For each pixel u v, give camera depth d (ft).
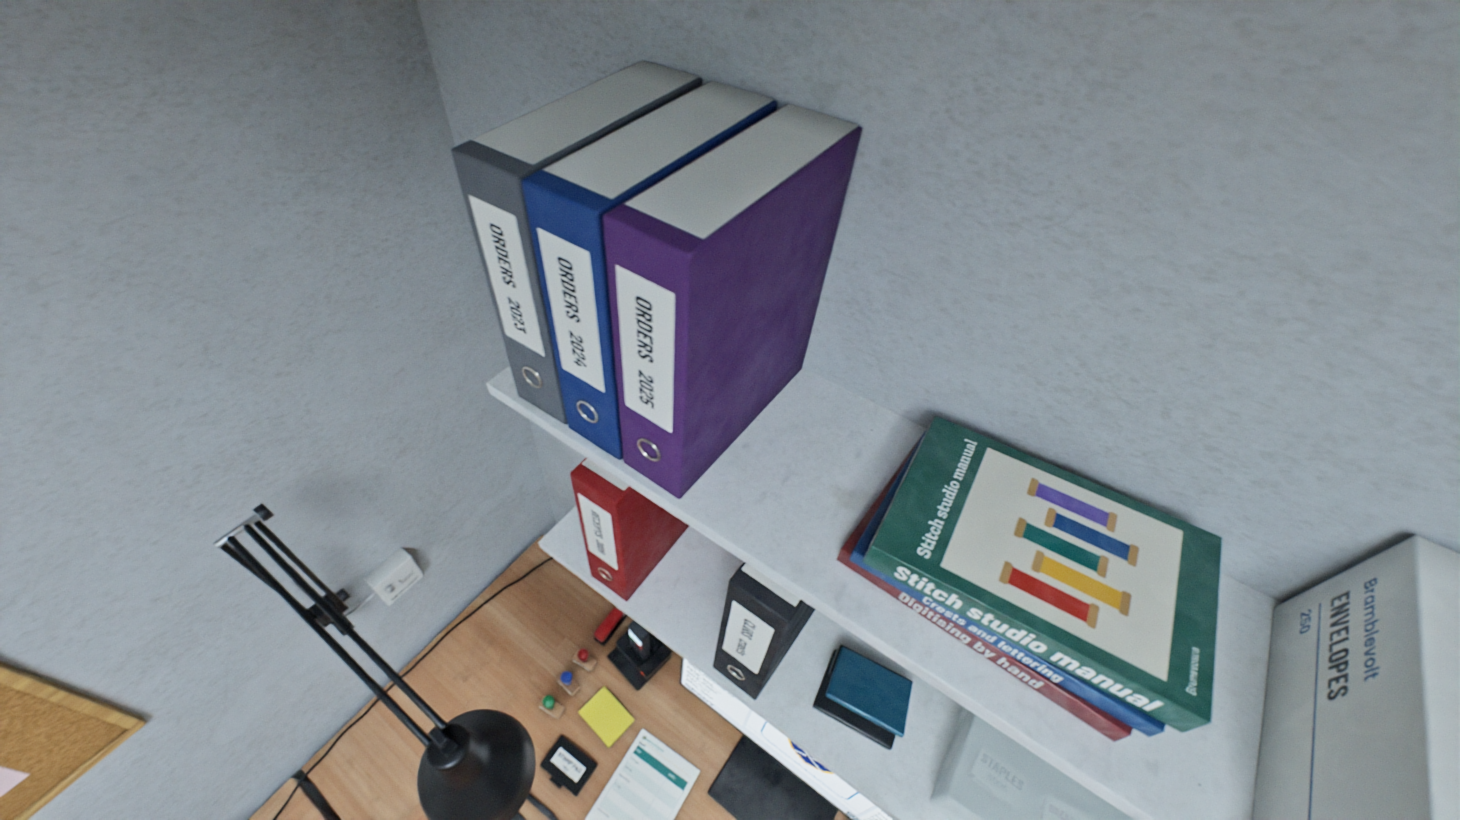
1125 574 1.531
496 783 2.282
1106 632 1.431
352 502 3.412
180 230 2.136
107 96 1.824
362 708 4.470
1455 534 1.375
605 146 1.516
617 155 1.485
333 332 2.809
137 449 2.367
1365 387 1.311
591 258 1.423
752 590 2.060
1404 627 1.284
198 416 2.495
